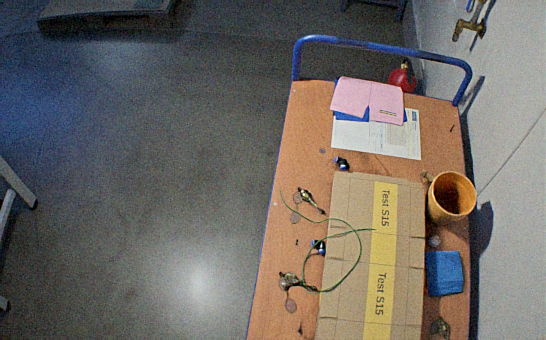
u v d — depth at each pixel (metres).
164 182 2.150
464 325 1.028
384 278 1.041
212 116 2.369
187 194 2.117
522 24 0.969
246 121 2.354
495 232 1.087
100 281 1.867
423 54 1.243
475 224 1.247
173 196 2.110
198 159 2.223
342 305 1.006
